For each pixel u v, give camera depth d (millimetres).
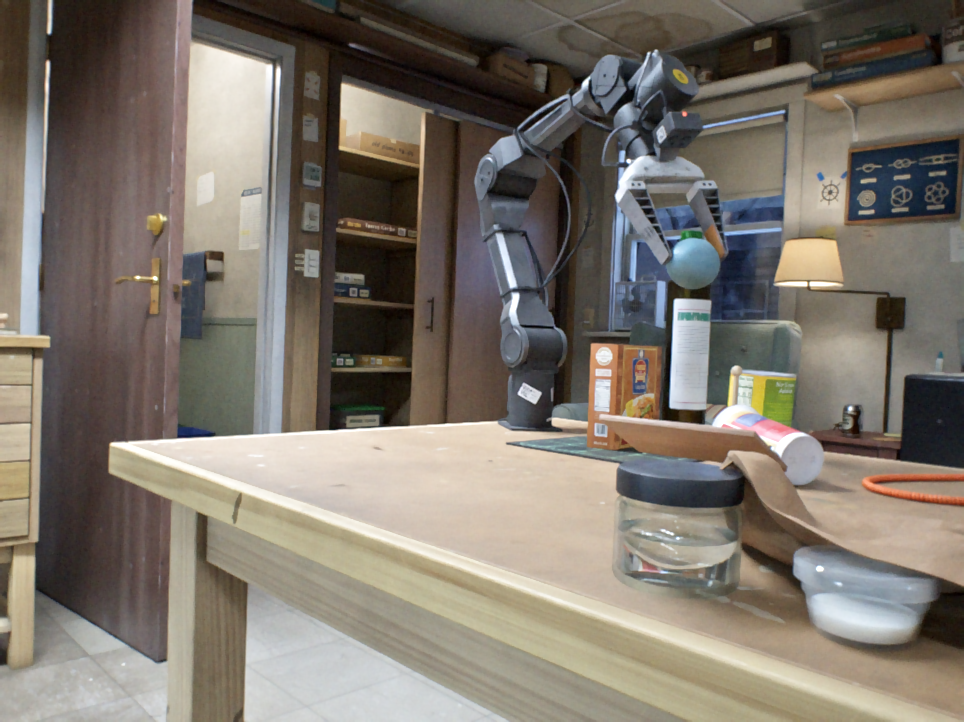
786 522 382
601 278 4347
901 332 3230
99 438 2290
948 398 2621
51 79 2555
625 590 403
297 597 681
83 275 2373
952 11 2920
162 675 1992
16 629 1981
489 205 1222
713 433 572
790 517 375
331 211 3339
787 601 395
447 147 3872
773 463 413
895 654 328
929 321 3153
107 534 2252
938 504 678
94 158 2332
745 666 313
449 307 3927
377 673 2061
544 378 1147
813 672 306
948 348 3101
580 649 373
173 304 2048
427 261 3815
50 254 2541
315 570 661
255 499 609
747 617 368
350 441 948
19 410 1949
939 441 2639
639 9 3449
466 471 760
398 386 4431
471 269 3965
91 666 2025
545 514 579
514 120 4080
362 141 3904
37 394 1980
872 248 3318
